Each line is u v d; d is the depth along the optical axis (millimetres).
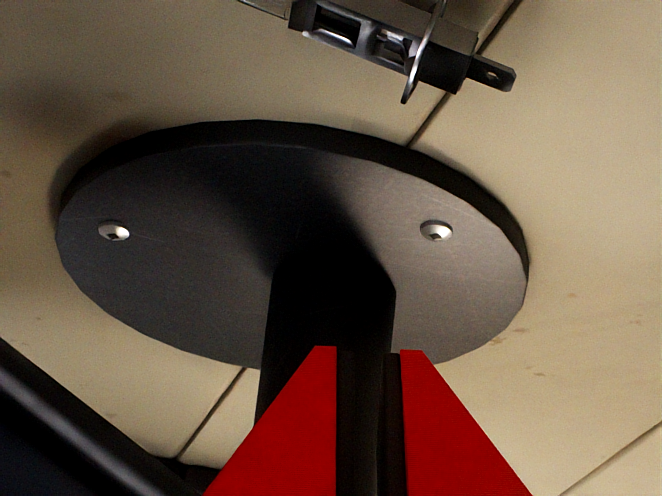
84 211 378
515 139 349
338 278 384
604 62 324
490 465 179
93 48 334
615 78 328
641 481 502
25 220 396
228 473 175
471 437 184
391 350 426
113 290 410
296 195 364
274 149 349
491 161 357
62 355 459
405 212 367
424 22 299
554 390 452
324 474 176
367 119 347
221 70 337
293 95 342
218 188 364
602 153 351
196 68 337
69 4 322
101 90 346
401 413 190
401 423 188
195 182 363
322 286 383
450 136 350
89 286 409
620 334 421
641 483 503
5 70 343
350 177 356
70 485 321
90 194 371
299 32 323
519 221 378
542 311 414
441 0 293
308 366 195
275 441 181
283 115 349
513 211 374
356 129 351
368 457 375
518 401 460
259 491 173
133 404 484
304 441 181
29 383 319
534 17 313
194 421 491
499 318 406
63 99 350
